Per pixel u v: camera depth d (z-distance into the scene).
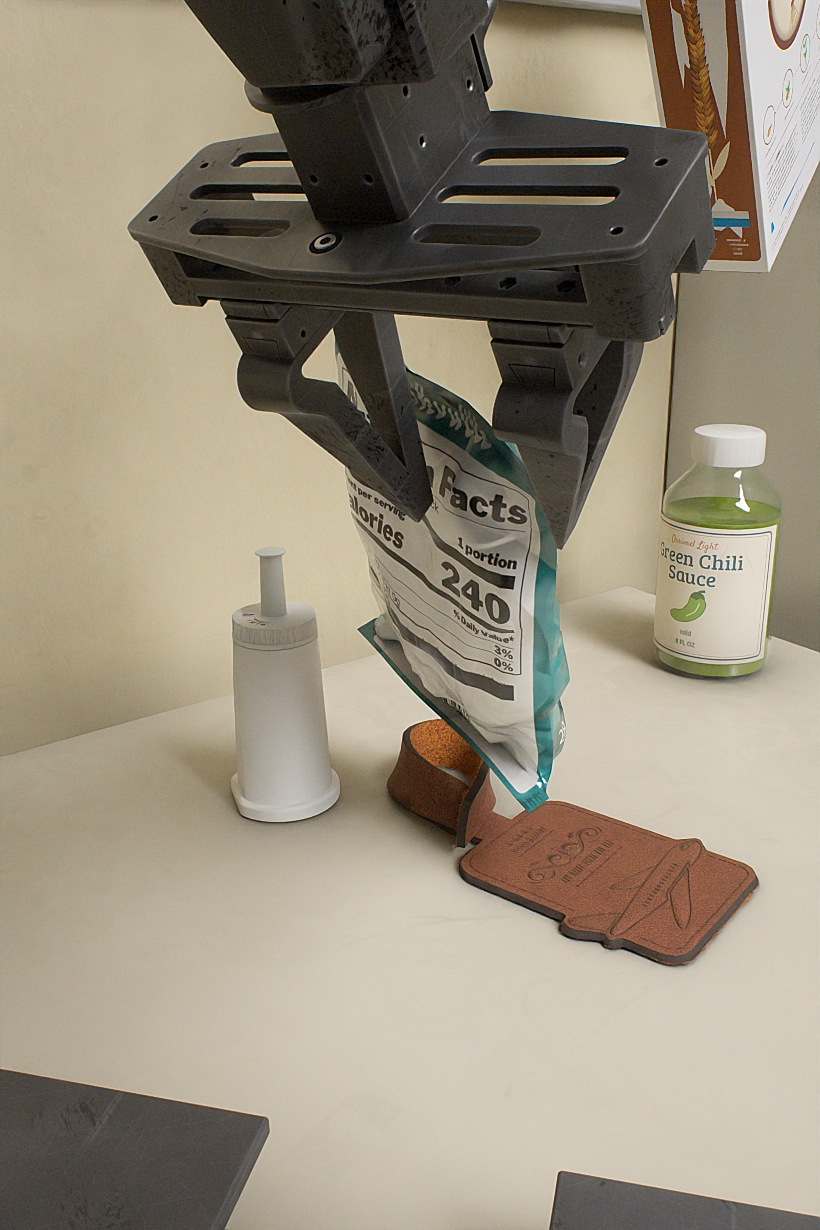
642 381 0.805
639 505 0.838
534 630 0.387
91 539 0.606
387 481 0.351
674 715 0.616
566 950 0.425
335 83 0.220
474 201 0.684
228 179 0.306
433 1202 0.319
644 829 0.497
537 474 0.304
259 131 0.596
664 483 0.847
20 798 0.539
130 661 0.639
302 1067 0.369
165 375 0.604
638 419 0.813
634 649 0.706
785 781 0.545
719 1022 0.387
